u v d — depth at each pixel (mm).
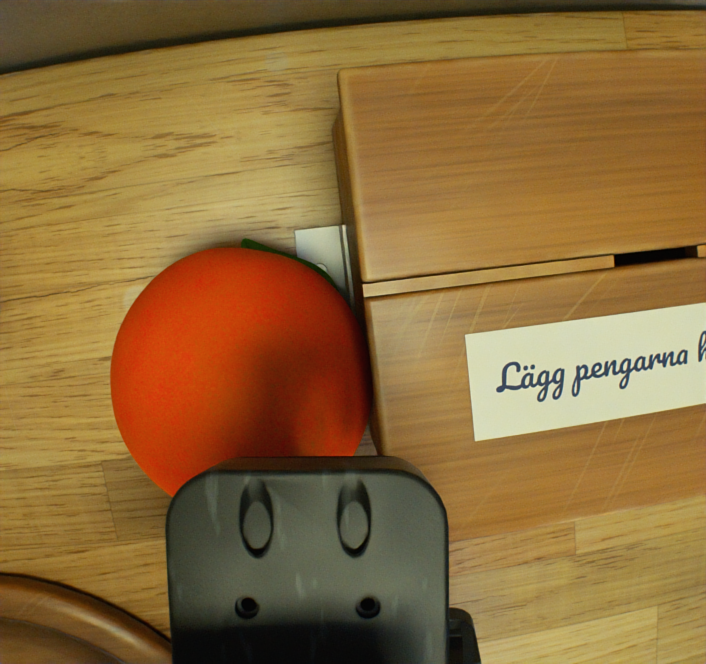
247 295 245
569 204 234
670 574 392
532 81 228
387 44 344
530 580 384
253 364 237
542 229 234
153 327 244
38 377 347
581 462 245
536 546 382
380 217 229
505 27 348
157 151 340
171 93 337
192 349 237
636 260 317
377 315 232
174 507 124
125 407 249
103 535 359
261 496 126
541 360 239
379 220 229
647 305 240
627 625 393
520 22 348
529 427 241
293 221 350
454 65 225
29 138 333
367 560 124
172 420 238
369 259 230
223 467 129
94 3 265
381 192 228
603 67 230
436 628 124
